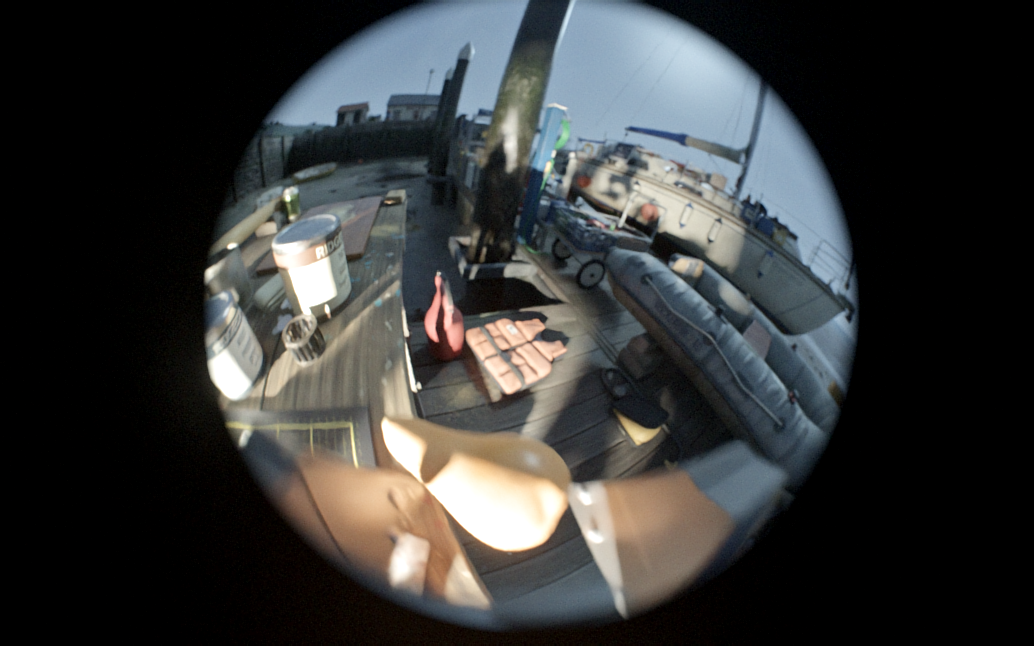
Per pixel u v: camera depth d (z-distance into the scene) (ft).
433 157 26.064
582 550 1.782
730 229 8.444
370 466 0.443
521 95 4.312
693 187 10.421
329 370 0.629
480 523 0.224
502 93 4.361
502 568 1.500
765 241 7.027
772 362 3.399
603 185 15.164
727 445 3.215
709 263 10.612
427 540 0.337
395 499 0.181
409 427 0.372
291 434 0.379
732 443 3.247
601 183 15.268
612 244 6.071
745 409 2.115
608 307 6.376
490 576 1.356
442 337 3.534
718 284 4.946
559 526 2.078
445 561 0.300
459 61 11.447
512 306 10.502
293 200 1.387
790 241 6.402
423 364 3.714
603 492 0.219
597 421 3.553
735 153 8.511
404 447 0.339
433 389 3.398
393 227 1.655
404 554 0.270
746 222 8.127
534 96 4.421
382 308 0.952
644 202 12.481
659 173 12.177
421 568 0.253
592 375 4.356
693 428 3.587
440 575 0.260
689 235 10.759
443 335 3.514
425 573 0.252
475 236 7.042
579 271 6.340
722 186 8.130
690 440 3.353
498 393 3.649
